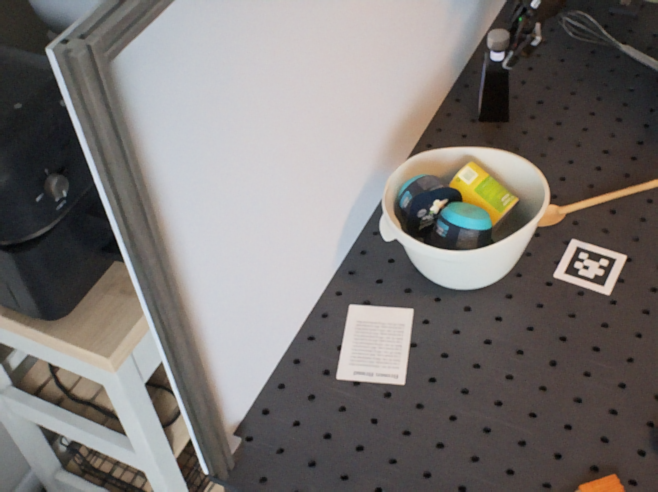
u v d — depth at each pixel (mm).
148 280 975
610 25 1953
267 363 1374
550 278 1483
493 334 1415
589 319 1419
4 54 1256
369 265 1536
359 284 1509
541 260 1511
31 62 1236
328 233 1453
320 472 1276
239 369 1287
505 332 1416
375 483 1257
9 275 1232
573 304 1442
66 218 1223
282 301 1360
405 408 1336
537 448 1273
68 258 1252
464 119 1779
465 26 1819
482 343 1405
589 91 1805
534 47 1599
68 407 1677
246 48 1049
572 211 1583
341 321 1458
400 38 1501
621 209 1576
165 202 984
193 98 976
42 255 1202
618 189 1610
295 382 1385
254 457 1301
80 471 1942
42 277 1222
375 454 1288
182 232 1035
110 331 1299
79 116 804
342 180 1443
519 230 1353
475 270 1381
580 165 1661
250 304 1258
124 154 848
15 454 1976
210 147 1038
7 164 1120
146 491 1834
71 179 1209
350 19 1295
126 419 1445
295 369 1401
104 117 798
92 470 1894
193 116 987
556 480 1237
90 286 1318
